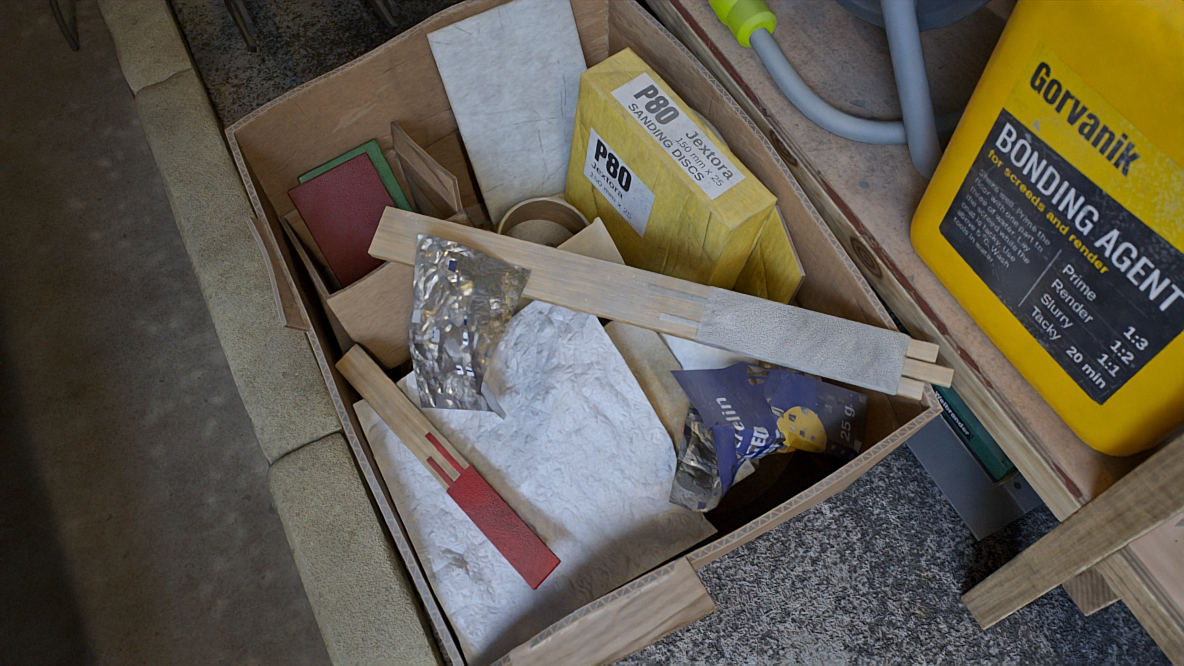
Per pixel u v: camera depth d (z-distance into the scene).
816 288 0.638
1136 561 0.488
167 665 0.678
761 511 0.708
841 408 0.604
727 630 0.668
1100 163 0.416
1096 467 0.510
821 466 0.707
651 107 0.657
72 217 0.882
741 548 0.699
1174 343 0.424
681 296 0.589
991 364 0.542
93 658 0.680
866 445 0.653
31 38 1.002
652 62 0.729
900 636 0.667
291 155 0.725
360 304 0.648
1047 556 0.557
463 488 0.578
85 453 0.761
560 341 0.609
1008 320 0.520
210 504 0.739
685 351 0.618
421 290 0.599
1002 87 0.450
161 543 0.723
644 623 0.482
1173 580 0.479
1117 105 0.396
